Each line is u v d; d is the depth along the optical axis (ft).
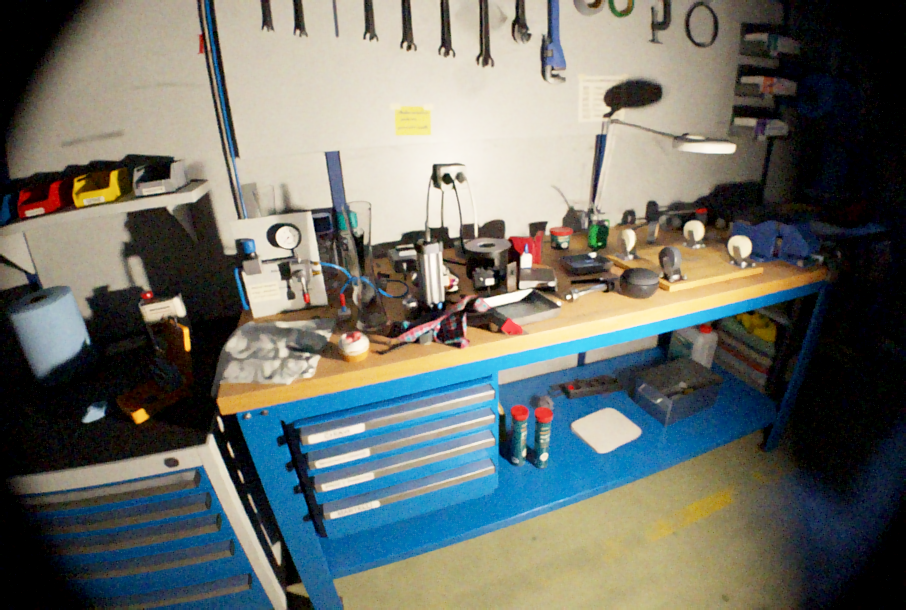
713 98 5.578
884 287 6.974
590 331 3.478
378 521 3.663
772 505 4.877
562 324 3.422
